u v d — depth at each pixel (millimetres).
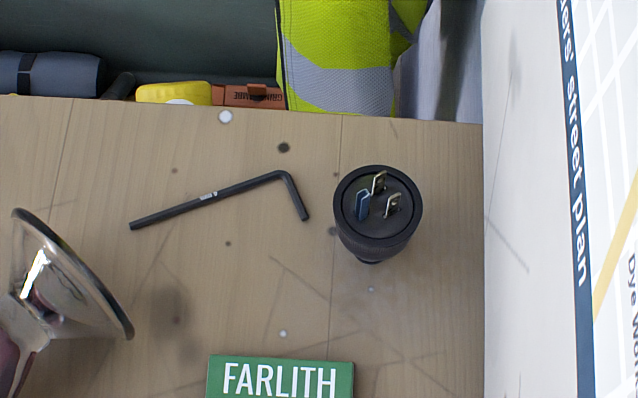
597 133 209
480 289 487
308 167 516
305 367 455
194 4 1193
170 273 488
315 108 722
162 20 1228
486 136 377
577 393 210
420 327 478
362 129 527
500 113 347
